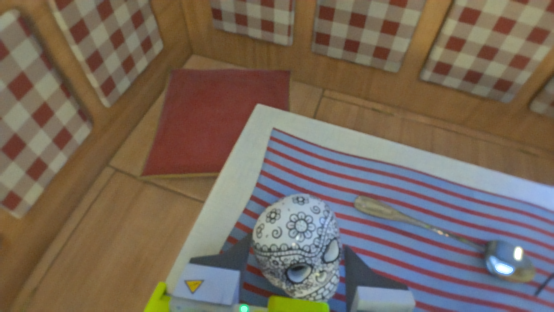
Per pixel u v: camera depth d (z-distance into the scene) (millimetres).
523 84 685
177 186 710
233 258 230
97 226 645
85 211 664
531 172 754
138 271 595
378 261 310
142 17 686
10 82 434
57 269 585
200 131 696
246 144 392
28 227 551
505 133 807
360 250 316
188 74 825
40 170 528
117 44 636
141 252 618
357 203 344
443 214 341
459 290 292
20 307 533
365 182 363
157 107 849
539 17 547
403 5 630
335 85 888
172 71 865
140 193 696
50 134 532
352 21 697
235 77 802
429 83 777
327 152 386
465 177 371
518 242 321
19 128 468
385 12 655
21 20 424
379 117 850
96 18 563
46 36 495
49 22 493
